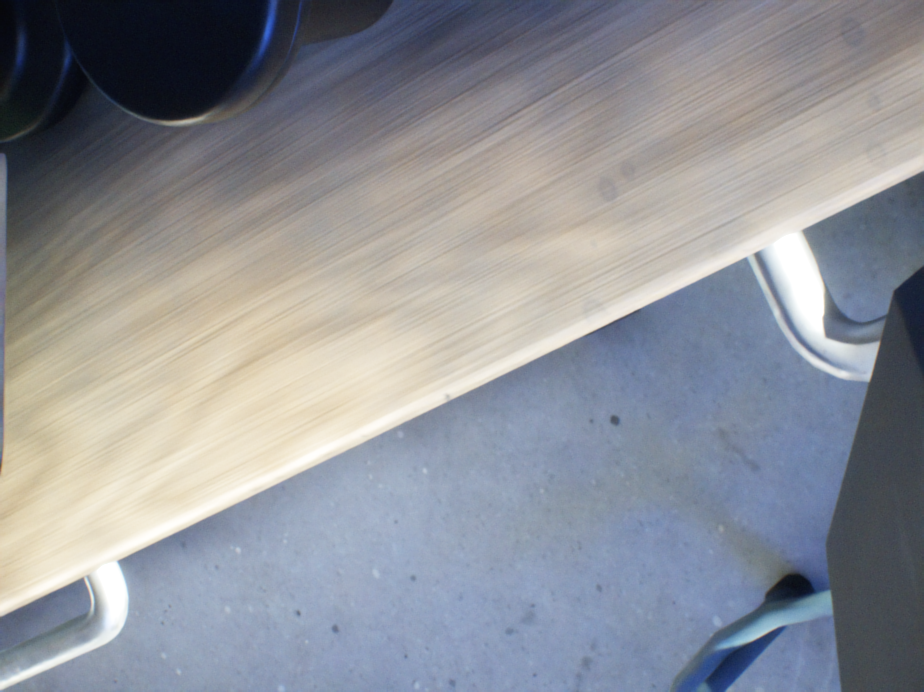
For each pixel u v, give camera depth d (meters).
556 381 1.558
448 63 0.499
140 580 1.829
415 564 1.663
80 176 0.569
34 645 0.717
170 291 0.560
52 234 0.579
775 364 1.459
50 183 0.575
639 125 0.475
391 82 0.508
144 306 0.566
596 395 1.542
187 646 1.815
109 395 0.580
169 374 0.566
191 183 0.548
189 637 1.812
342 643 1.721
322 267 0.531
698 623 1.535
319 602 1.724
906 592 0.106
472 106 0.497
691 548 1.525
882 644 0.109
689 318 1.488
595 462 1.554
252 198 0.538
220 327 0.553
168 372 0.566
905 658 0.105
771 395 1.465
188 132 0.545
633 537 1.550
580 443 1.558
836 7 0.444
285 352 0.543
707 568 1.522
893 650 0.107
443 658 1.668
